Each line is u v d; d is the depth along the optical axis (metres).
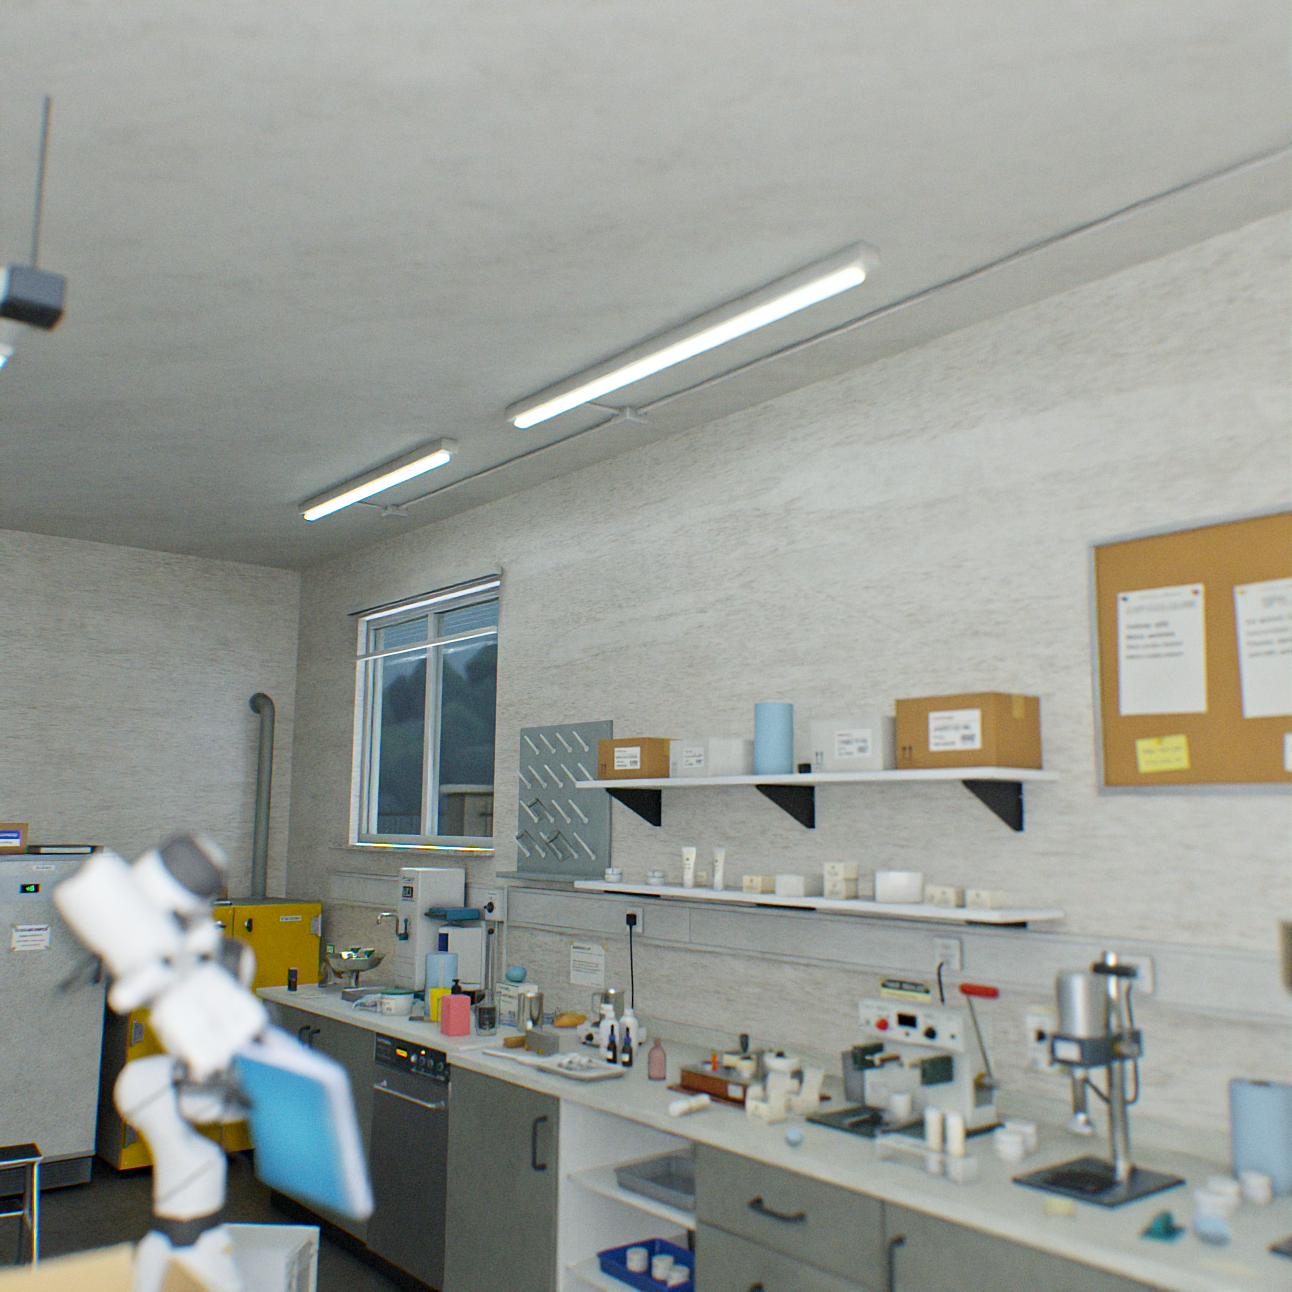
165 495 5.341
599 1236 3.420
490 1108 3.628
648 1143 3.561
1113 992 2.584
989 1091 2.923
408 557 5.952
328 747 6.449
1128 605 2.977
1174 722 2.860
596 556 4.737
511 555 5.220
